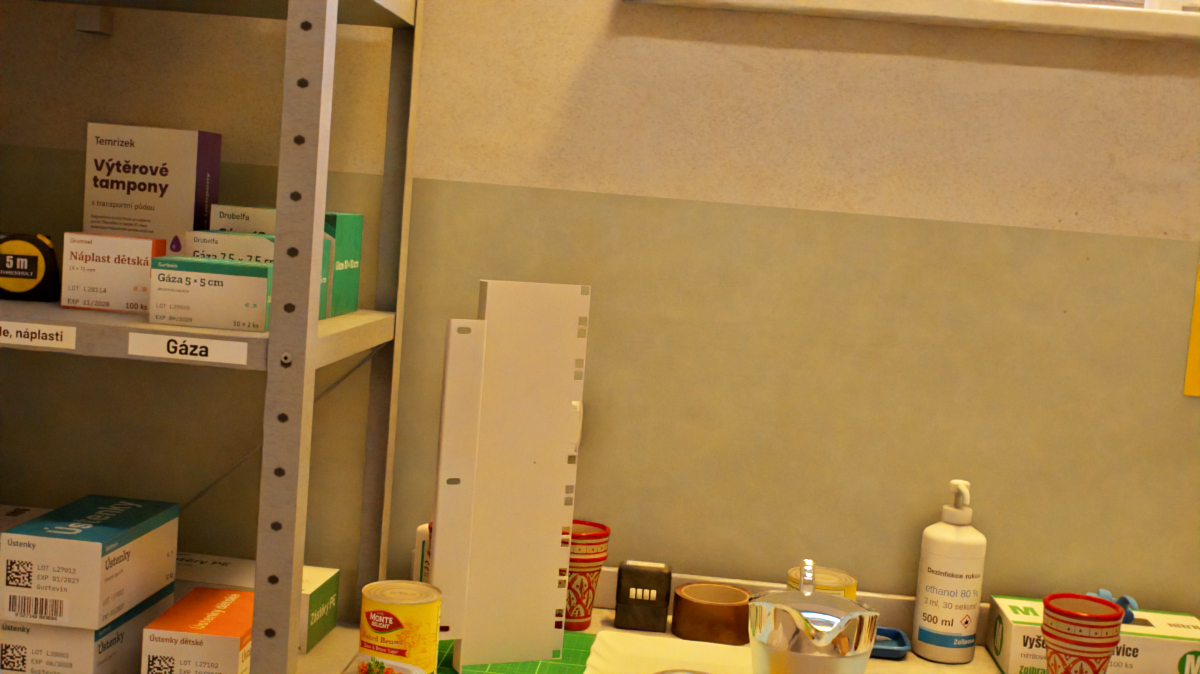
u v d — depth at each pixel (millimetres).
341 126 1668
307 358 1258
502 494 1427
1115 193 1617
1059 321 1634
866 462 1663
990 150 1622
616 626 1610
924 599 1587
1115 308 1628
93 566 1315
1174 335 1626
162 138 1510
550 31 1642
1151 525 1647
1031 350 1639
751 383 1663
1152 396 1634
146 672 1340
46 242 1426
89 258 1373
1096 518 1651
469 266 1673
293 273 1246
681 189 1649
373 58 1659
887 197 1634
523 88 1650
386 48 1657
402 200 1635
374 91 1662
